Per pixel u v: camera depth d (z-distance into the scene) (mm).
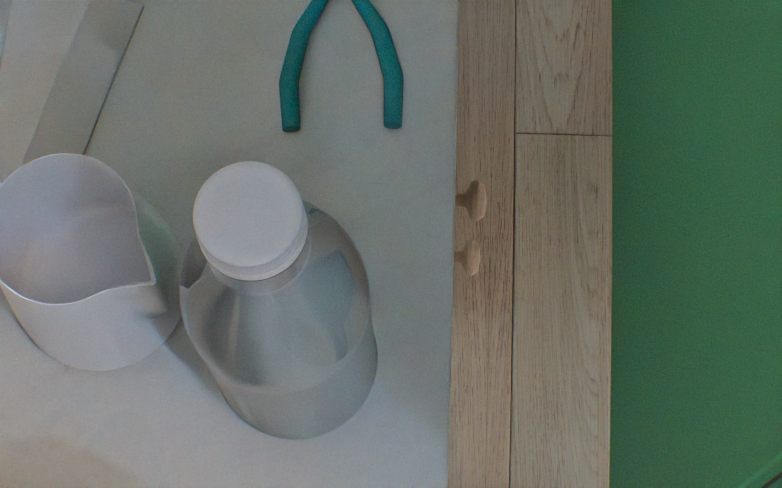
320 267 654
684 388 528
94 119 896
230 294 641
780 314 381
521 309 1640
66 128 895
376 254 871
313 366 691
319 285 657
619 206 751
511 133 1697
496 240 1662
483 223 1668
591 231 1663
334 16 914
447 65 903
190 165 889
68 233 878
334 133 893
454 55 905
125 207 879
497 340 1631
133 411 848
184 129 895
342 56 906
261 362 678
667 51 600
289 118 885
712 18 497
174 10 918
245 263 600
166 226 834
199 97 901
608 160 1685
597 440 1597
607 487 1583
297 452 840
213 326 670
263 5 917
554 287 1646
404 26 911
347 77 902
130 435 844
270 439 842
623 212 733
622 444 698
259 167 610
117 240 876
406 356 854
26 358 858
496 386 1616
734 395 437
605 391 1612
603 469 1588
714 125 488
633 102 707
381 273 868
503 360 1624
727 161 463
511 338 1631
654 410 600
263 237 602
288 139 892
